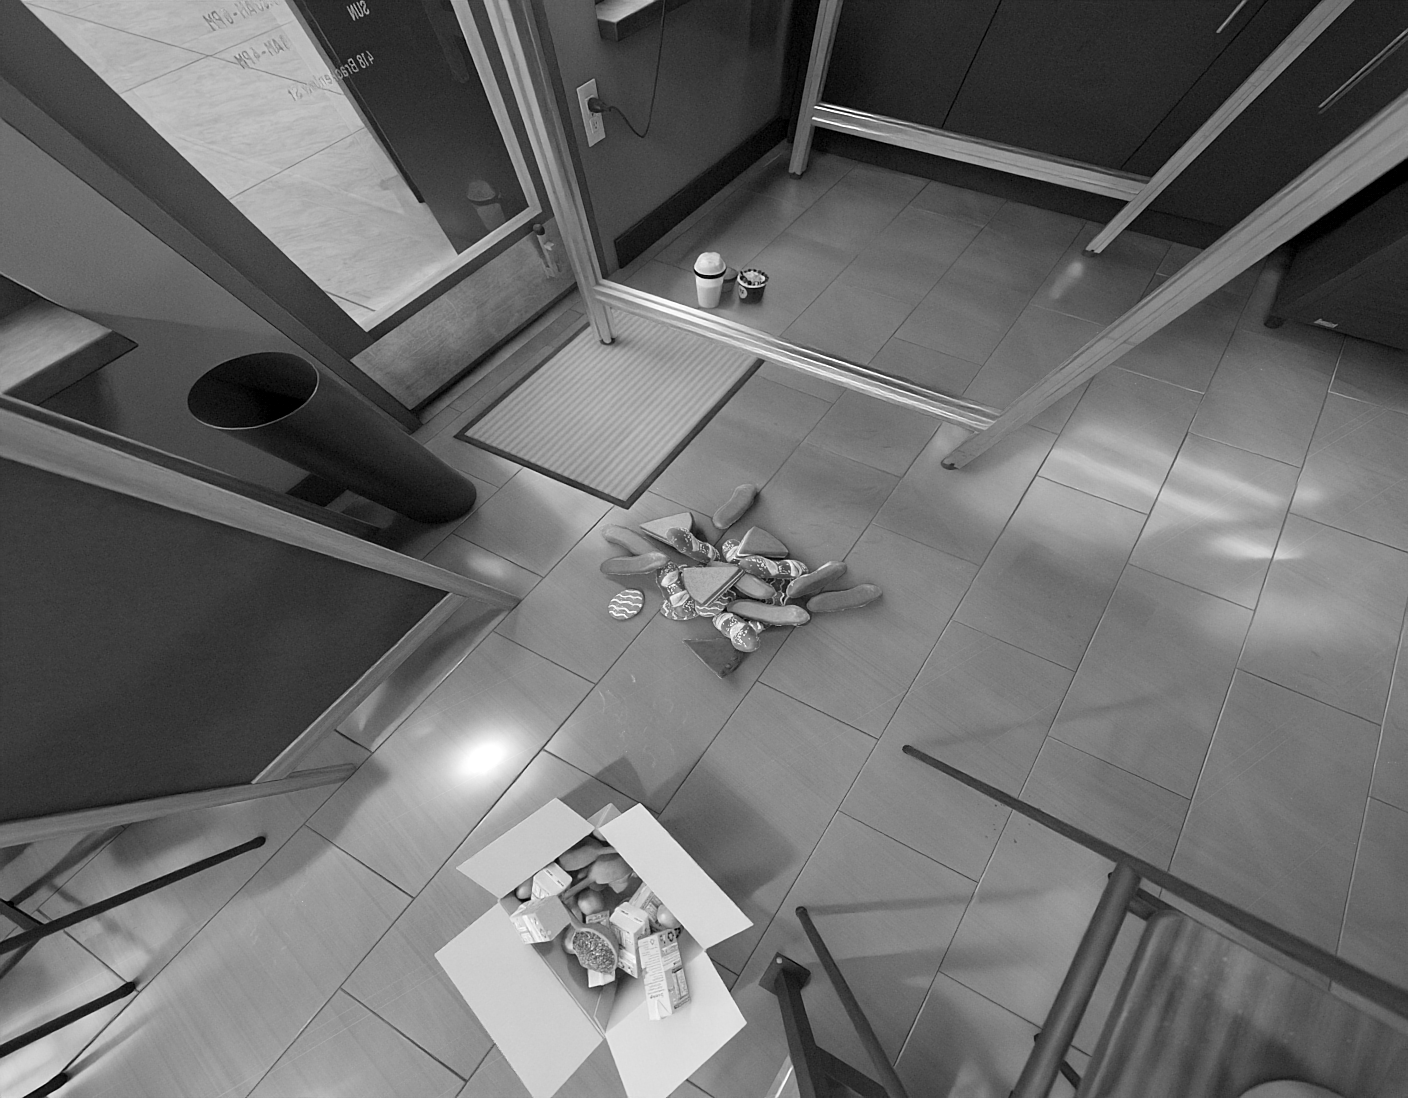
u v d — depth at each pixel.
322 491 1.063
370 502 1.100
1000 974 0.748
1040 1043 0.411
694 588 0.915
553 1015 0.636
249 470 0.911
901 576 1.017
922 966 0.752
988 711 0.905
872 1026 0.724
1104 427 1.171
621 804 0.847
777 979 0.737
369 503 1.099
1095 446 1.148
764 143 1.600
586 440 1.159
